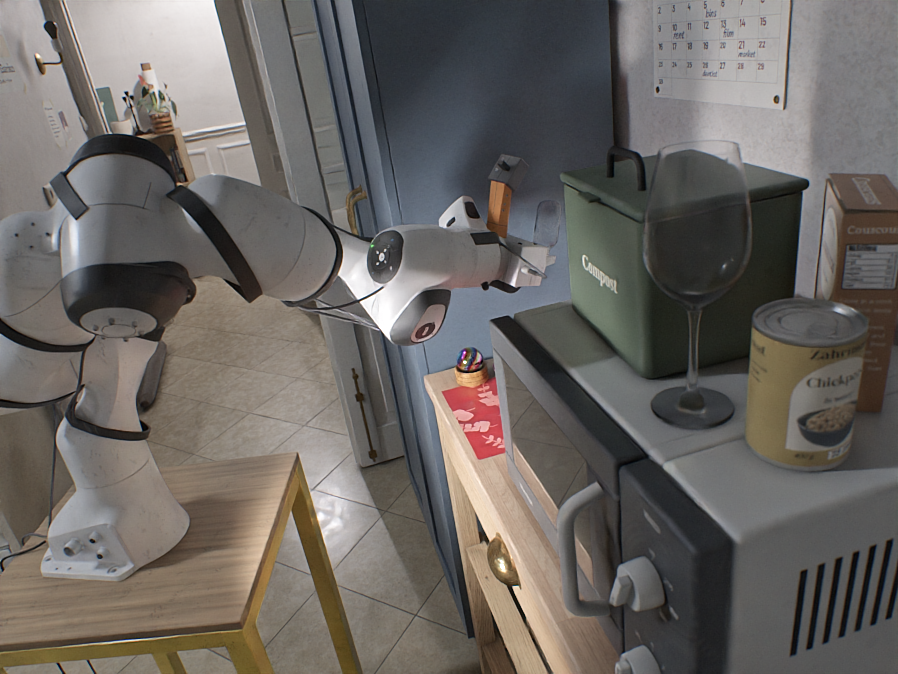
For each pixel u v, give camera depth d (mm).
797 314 485
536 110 1153
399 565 1995
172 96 4851
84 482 930
